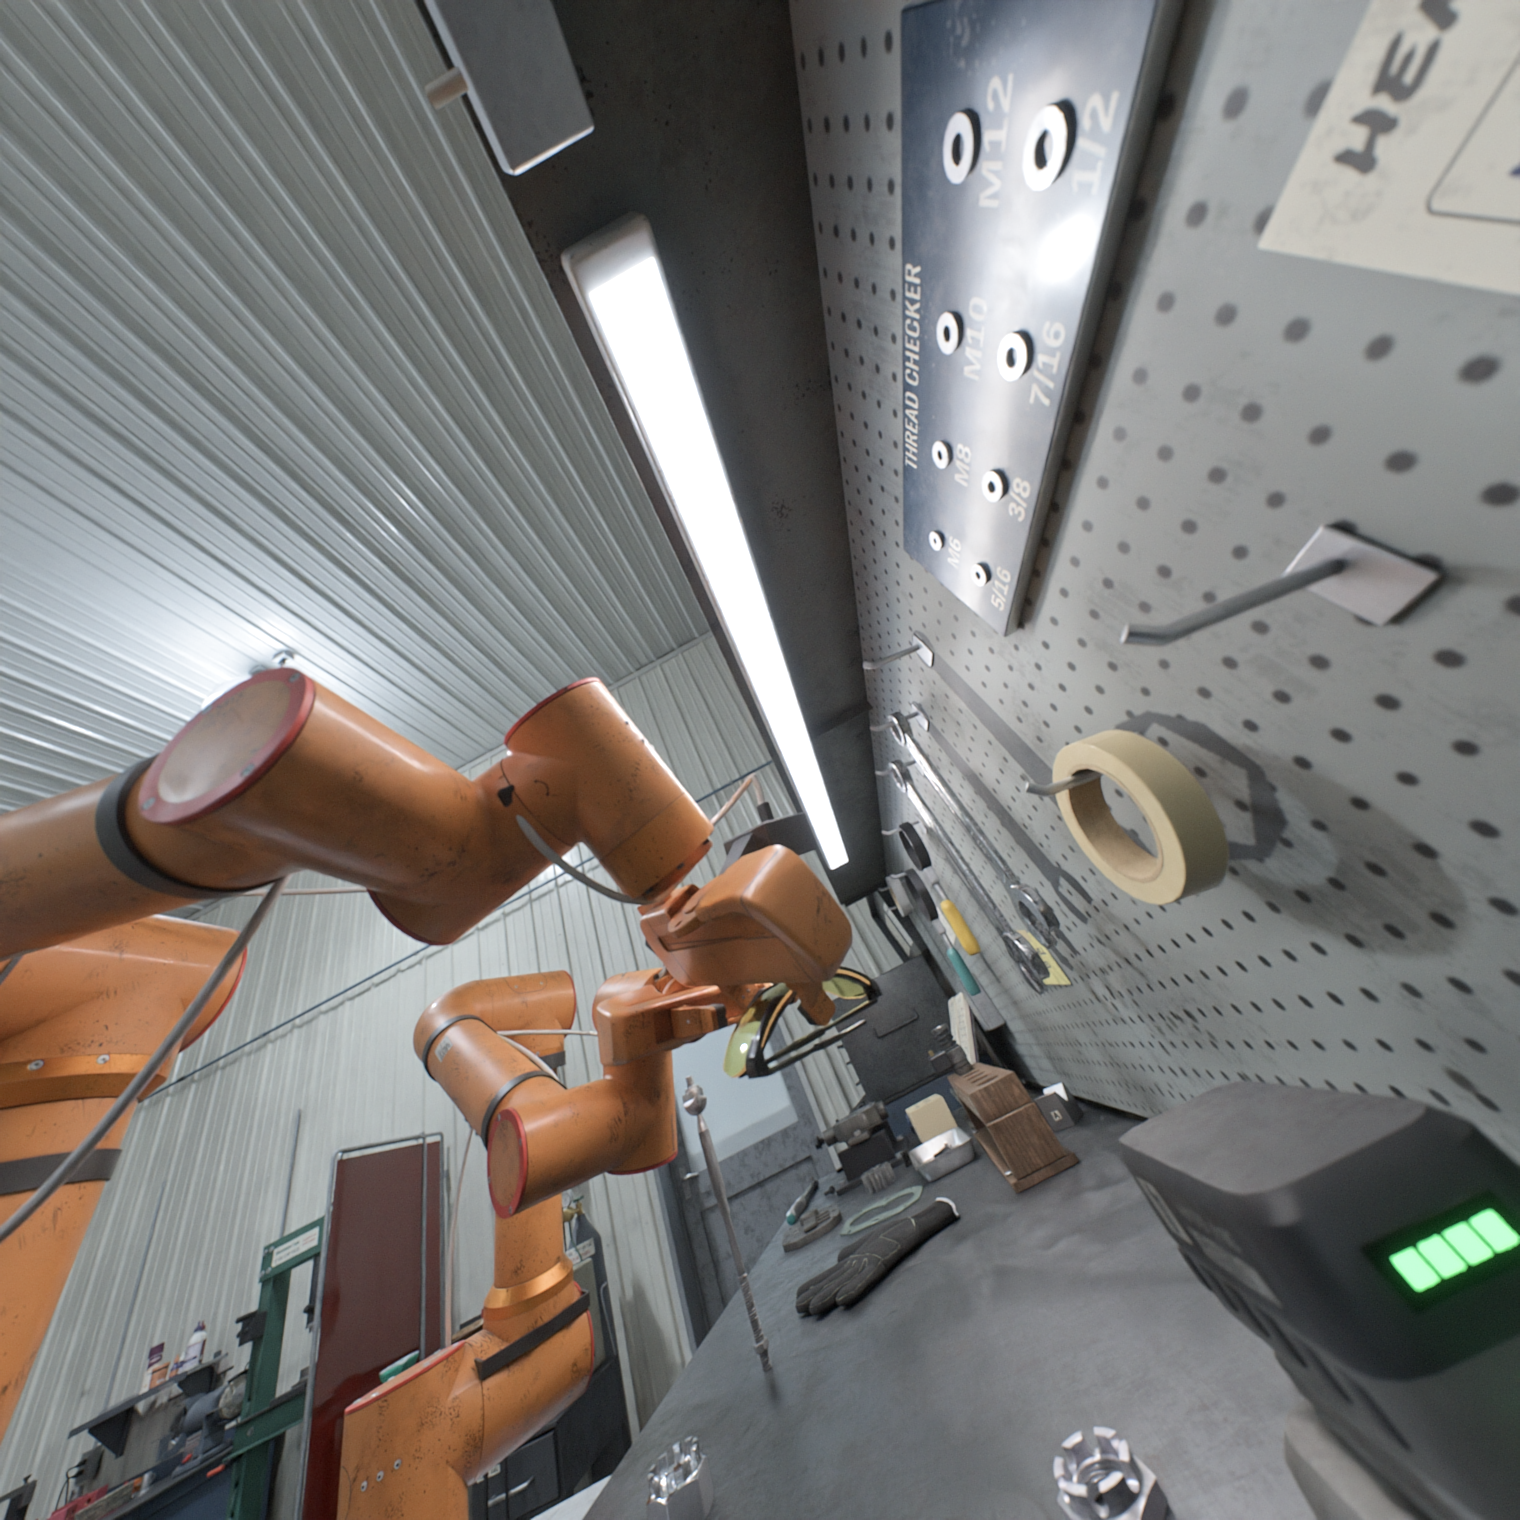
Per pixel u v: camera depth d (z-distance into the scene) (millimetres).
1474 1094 233
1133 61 162
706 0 285
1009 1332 401
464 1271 2781
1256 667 231
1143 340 209
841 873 1602
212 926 461
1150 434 224
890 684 734
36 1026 343
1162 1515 225
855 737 981
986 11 194
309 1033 3907
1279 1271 146
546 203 318
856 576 649
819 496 551
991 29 195
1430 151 127
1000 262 239
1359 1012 269
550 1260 656
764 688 700
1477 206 124
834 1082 2697
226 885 232
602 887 309
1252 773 259
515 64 242
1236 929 324
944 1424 342
